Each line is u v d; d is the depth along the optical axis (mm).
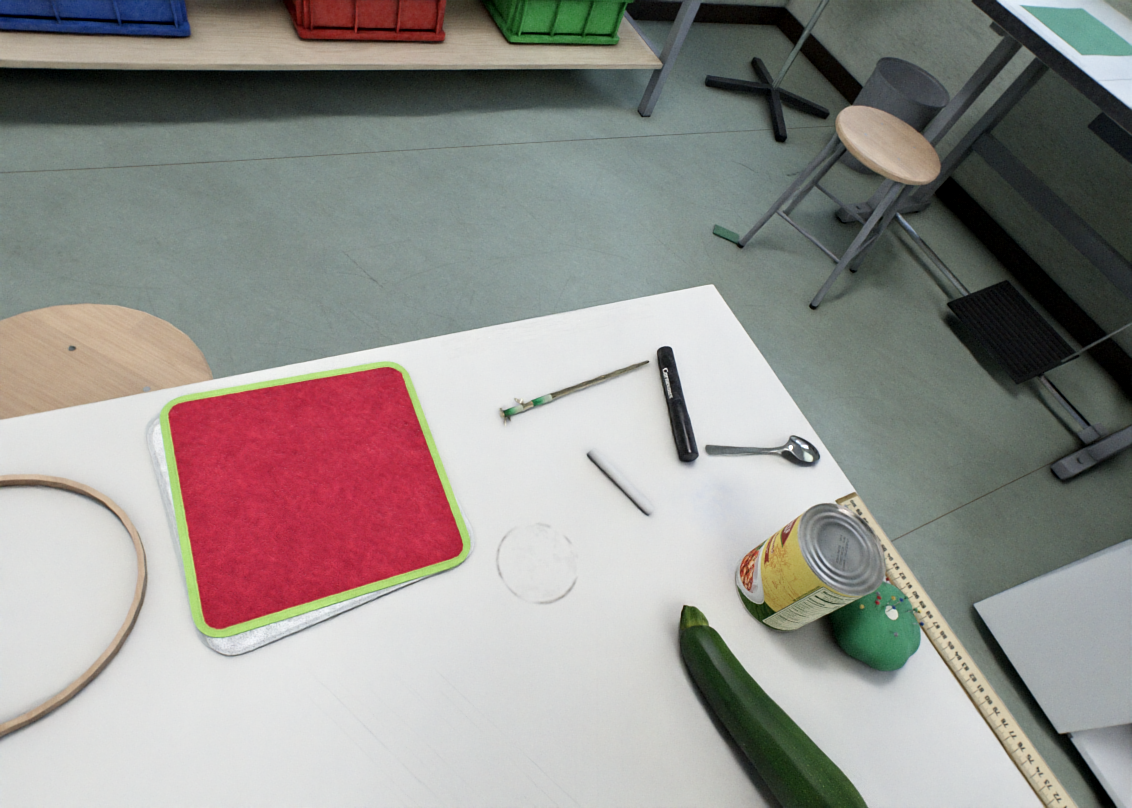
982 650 1544
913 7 2604
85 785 405
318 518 524
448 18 2017
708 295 803
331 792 435
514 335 687
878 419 1870
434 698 482
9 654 429
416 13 1838
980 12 2413
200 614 465
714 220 2167
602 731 501
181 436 530
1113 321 2272
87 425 520
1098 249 2045
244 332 1469
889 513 1693
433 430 601
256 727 443
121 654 445
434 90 2137
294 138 1843
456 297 1690
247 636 467
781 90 2671
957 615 1578
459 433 607
